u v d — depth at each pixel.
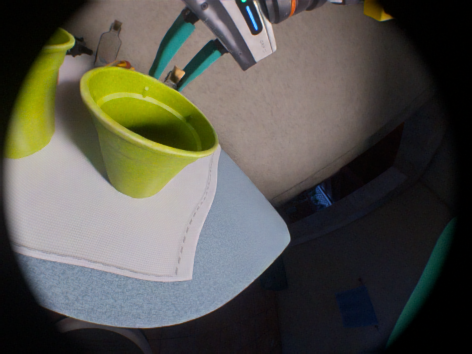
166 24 0.115
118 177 0.057
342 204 0.904
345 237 0.938
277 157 0.370
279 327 0.785
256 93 0.237
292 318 0.784
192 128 0.102
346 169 1.976
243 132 0.311
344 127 0.272
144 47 0.141
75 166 0.052
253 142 0.333
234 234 0.157
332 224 0.899
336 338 0.371
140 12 0.082
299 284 1.014
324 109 0.245
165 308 0.052
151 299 0.050
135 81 0.054
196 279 0.083
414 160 0.341
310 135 0.307
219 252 0.120
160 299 0.054
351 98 0.206
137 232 0.072
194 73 0.097
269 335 0.655
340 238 0.977
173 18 0.109
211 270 0.099
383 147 0.892
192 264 0.089
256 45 0.070
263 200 0.320
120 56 0.139
